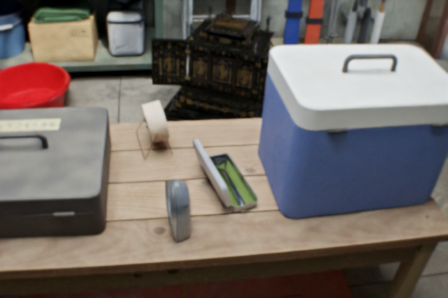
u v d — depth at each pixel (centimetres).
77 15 226.5
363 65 107.6
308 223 109.3
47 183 96.9
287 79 100.0
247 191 115.7
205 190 115.7
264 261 106.3
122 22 230.9
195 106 216.7
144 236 102.8
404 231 109.0
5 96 221.7
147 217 107.4
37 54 230.4
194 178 119.2
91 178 99.1
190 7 253.2
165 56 209.4
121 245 100.4
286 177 104.8
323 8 286.4
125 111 221.9
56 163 102.0
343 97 95.6
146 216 107.5
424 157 106.2
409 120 98.5
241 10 279.1
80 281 100.8
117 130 132.3
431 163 107.9
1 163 100.6
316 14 268.0
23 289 99.7
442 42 284.7
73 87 235.7
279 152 108.1
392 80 103.0
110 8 240.7
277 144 109.2
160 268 99.4
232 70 207.2
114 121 215.0
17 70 222.7
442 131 102.4
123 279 102.5
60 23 224.5
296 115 95.5
